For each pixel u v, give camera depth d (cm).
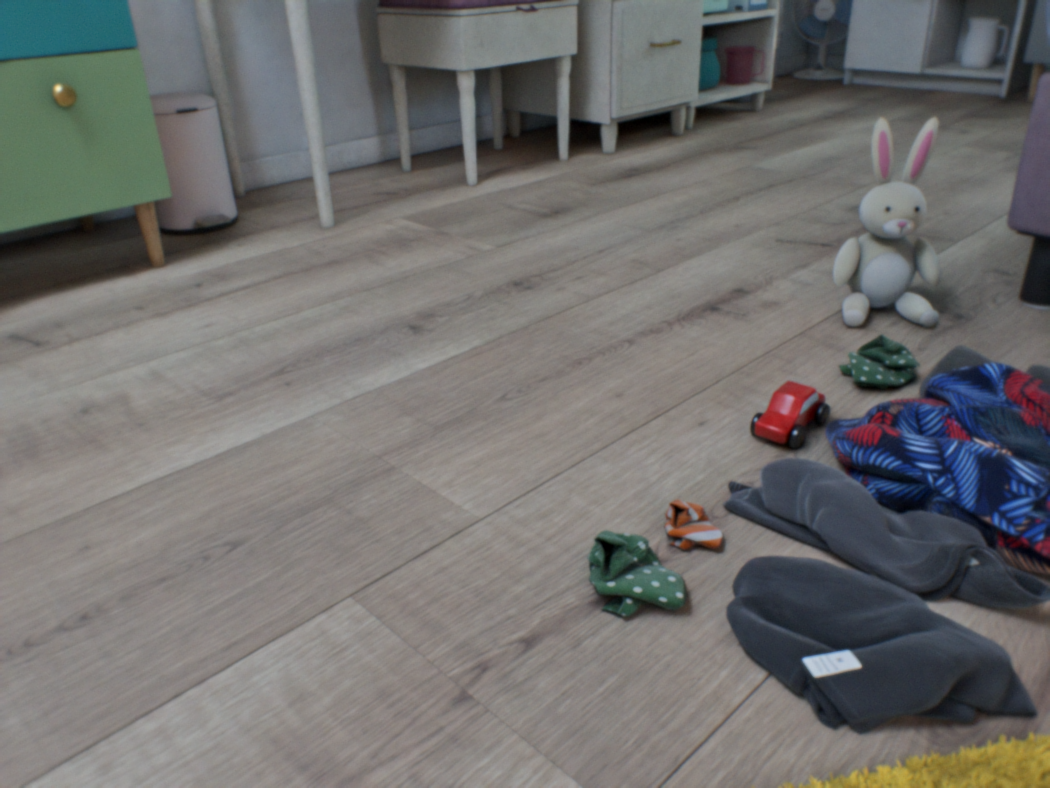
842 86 333.9
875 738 61.5
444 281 149.5
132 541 85.0
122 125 144.7
